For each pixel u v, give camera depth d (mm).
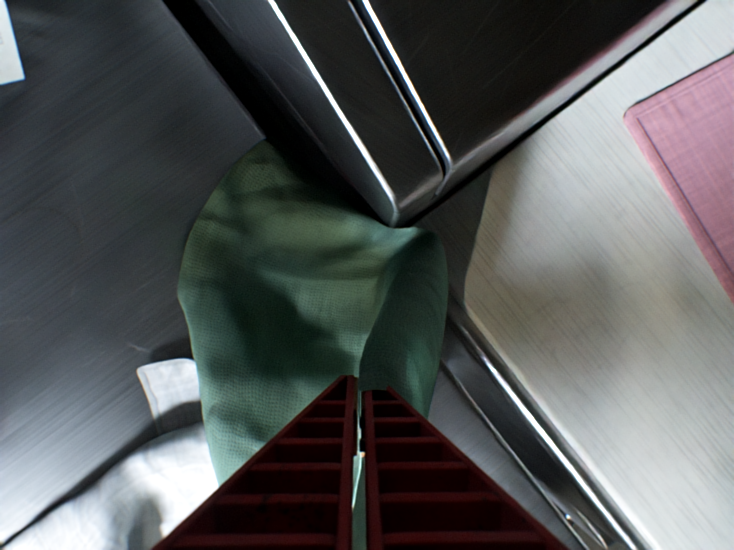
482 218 293
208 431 244
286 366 261
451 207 293
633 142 301
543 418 294
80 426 272
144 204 286
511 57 224
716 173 298
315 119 252
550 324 288
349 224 275
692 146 299
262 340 263
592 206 296
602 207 296
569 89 262
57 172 286
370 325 281
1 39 293
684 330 290
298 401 256
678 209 295
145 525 265
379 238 277
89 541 238
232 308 264
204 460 257
